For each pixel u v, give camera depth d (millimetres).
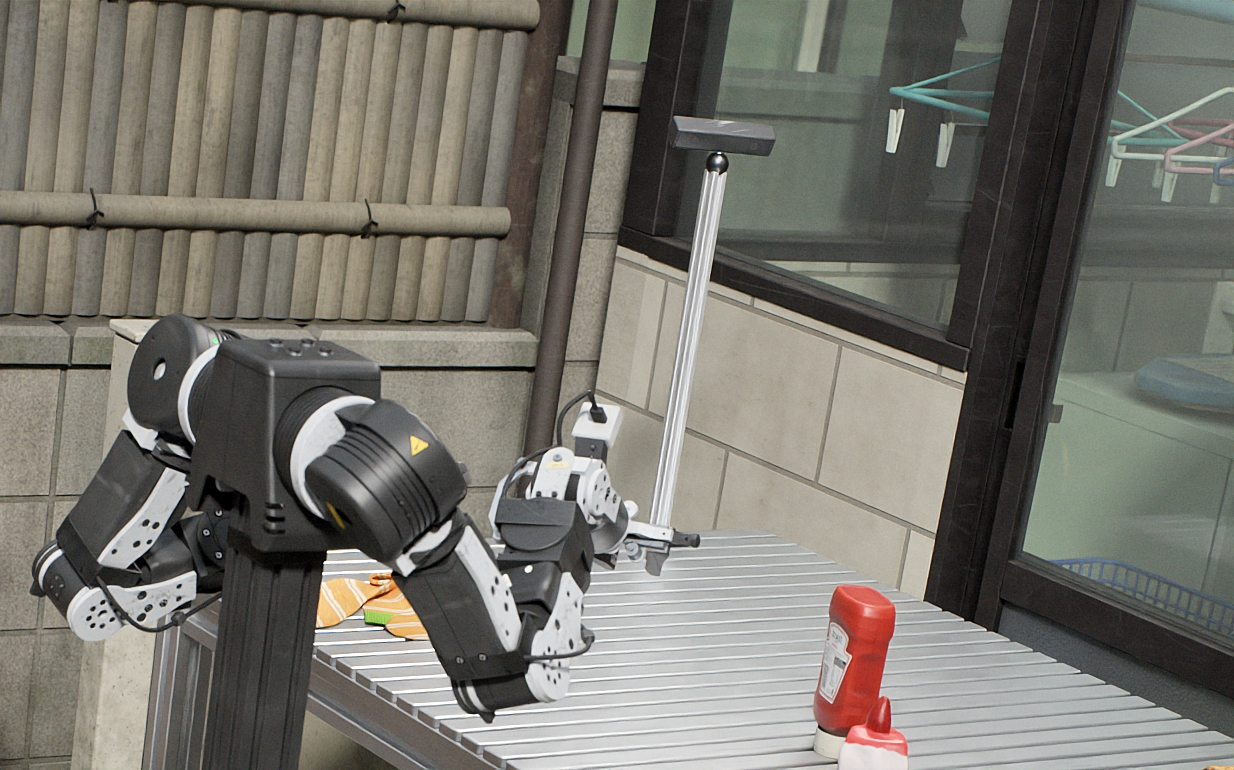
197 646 3631
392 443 2514
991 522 4219
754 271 4532
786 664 3516
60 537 2850
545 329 4825
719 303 4587
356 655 3335
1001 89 4090
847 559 4392
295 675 2741
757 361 4525
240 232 4657
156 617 2889
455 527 2571
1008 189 4093
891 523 4312
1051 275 4051
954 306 4185
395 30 4682
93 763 4535
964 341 4174
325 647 3342
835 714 3187
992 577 4172
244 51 4564
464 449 4966
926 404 4241
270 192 4660
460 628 2614
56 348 4512
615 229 4980
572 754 3123
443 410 4920
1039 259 4117
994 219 4114
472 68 4779
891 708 3409
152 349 2785
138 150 4525
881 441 4319
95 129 4480
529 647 2642
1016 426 4118
